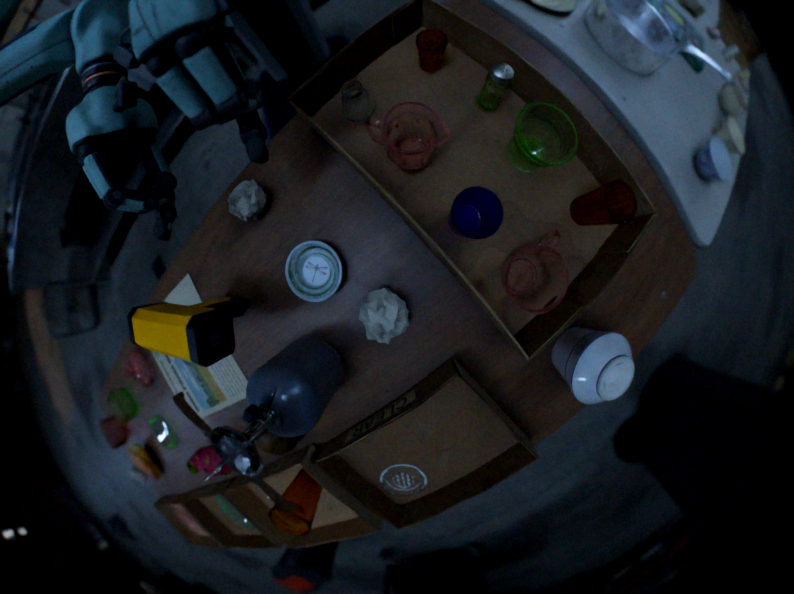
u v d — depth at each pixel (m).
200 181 1.348
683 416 0.432
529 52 0.297
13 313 4.079
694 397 0.421
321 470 0.331
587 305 0.234
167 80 0.132
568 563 0.725
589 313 0.288
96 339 1.781
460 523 0.994
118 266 1.600
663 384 0.644
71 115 0.141
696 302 0.663
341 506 0.381
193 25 0.107
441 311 0.344
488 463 0.315
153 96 1.241
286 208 0.397
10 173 0.714
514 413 0.315
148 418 0.524
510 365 0.319
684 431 0.384
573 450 0.858
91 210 1.343
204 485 0.482
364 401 0.371
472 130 0.325
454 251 0.335
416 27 0.331
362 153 0.363
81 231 1.309
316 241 0.361
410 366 0.354
